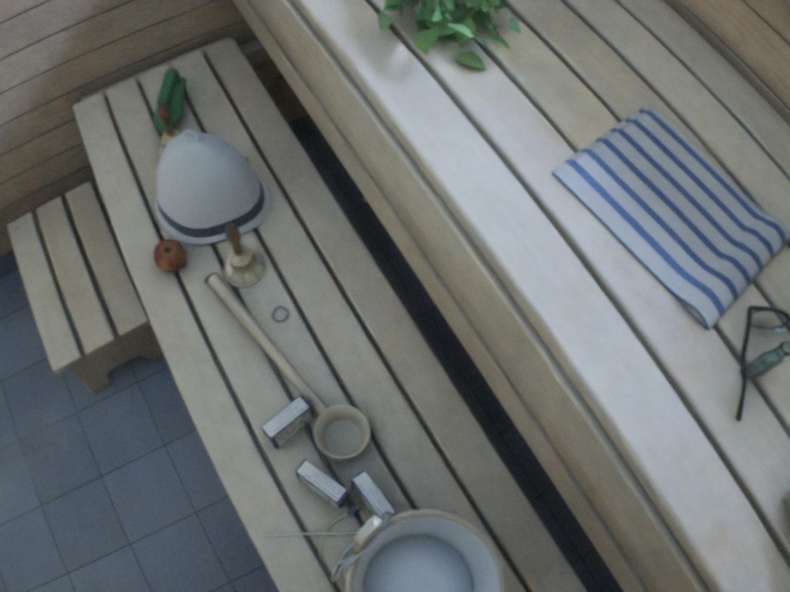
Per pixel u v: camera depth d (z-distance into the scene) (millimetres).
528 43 902
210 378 1102
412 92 838
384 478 1042
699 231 760
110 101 1390
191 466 1571
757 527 593
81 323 1415
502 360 932
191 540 1482
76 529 1462
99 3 1251
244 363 1119
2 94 1280
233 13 1495
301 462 977
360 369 1128
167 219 1211
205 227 1190
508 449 1645
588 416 678
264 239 1240
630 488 646
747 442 638
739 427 646
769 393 668
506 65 877
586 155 801
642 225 757
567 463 877
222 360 1119
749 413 654
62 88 1377
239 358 1123
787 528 592
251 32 1580
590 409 682
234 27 1535
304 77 1188
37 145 1466
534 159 798
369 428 1031
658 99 870
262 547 974
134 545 1461
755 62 896
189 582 1432
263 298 1180
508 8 869
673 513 601
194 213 1158
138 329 1437
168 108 1303
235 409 1080
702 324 701
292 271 1210
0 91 1270
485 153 797
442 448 1073
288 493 1020
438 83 869
